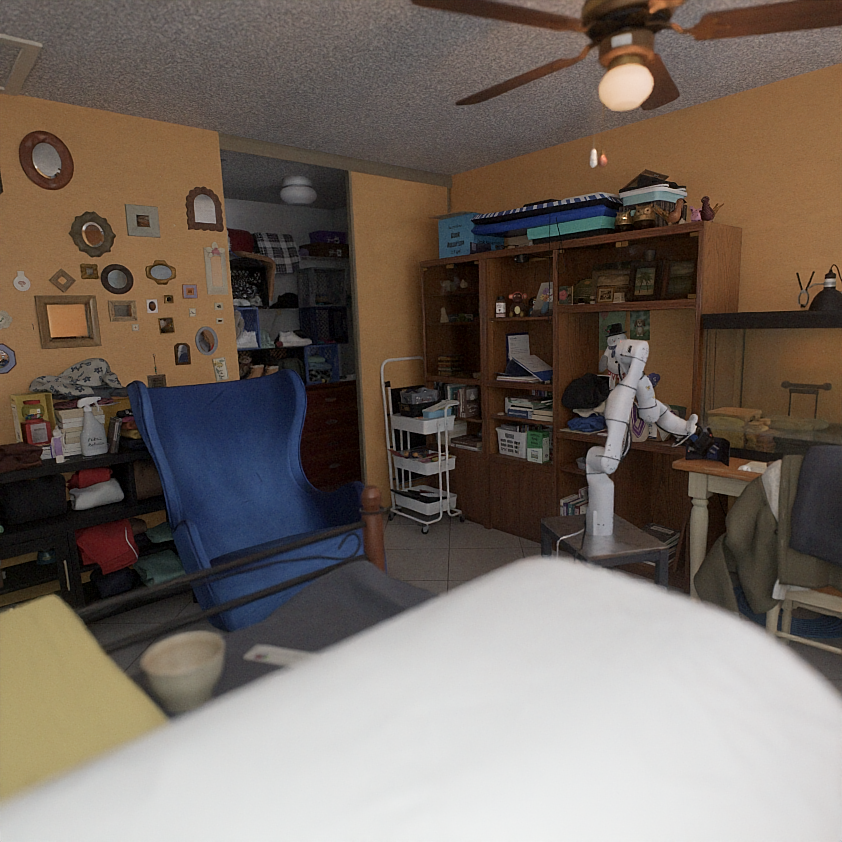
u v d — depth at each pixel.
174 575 2.915
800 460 2.020
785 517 2.043
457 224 4.011
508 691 0.678
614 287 3.162
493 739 0.602
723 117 3.034
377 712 0.650
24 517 2.560
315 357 5.183
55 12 2.002
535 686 0.685
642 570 3.177
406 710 0.651
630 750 0.594
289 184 4.357
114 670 1.113
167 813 0.523
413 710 0.651
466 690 0.682
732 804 0.574
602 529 2.222
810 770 0.646
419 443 4.512
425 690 0.685
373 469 4.304
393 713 0.647
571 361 3.512
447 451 3.976
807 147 2.783
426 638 0.794
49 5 1.958
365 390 4.184
